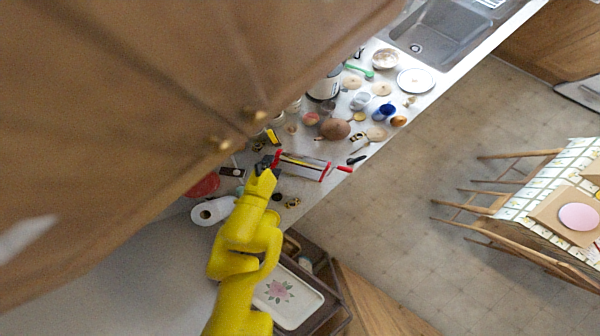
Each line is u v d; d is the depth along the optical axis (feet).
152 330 2.345
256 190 1.530
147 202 0.949
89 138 0.465
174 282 3.107
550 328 5.066
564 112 5.797
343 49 1.092
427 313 5.243
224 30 0.455
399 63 3.108
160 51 0.392
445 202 5.041
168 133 0.619
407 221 5.583
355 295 3.824
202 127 0.730
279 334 3.421
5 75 0.270
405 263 5.435
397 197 5.686
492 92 5.978
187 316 2.746
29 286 0.810
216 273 1.750
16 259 0.608
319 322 3.220
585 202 3.081
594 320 5.046
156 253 3.409
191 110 0.606
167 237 3.930
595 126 5.702
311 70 1.020
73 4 0.261
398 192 5.703
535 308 5.143
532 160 5.654
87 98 0.368
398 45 3.142
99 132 0.444
